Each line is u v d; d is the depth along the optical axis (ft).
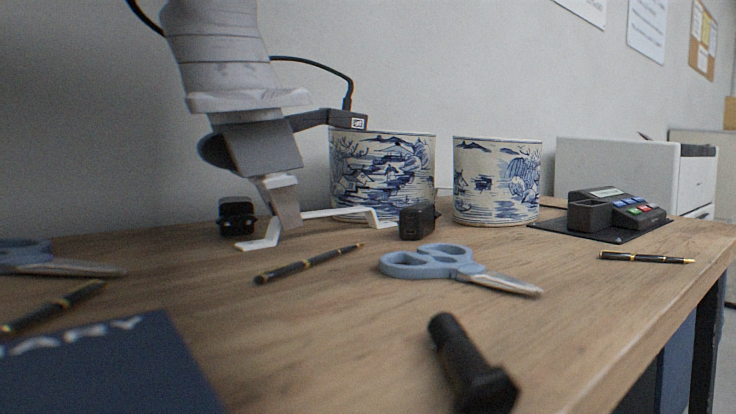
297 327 0.898
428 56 2.685
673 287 1.323
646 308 1.137
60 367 0.623
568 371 0.802
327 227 1.774
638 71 5.722
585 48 4.411
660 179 3.299
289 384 0.703
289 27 1.979
